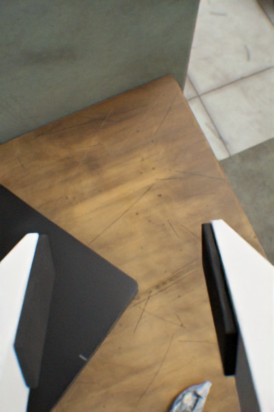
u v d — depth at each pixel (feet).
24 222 1.310
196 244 1.437
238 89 4.773
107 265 1.286
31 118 1.450
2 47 1.076
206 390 1.295
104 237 1.440
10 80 1.216
